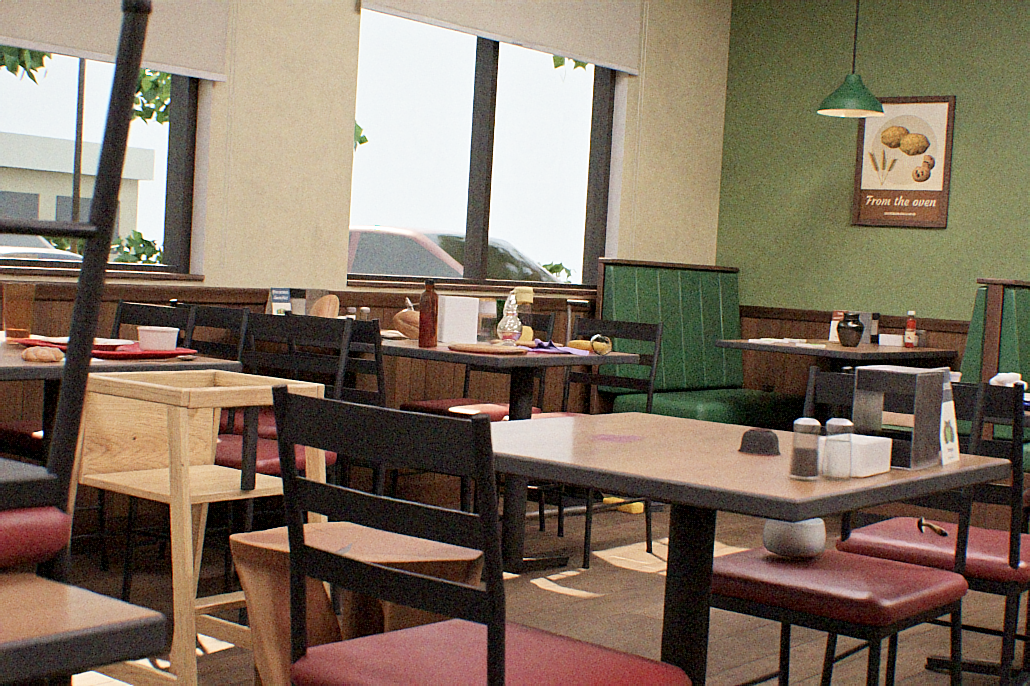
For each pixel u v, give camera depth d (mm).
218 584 4531
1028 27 6803
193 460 3392
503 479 6557
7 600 1126
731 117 7766
